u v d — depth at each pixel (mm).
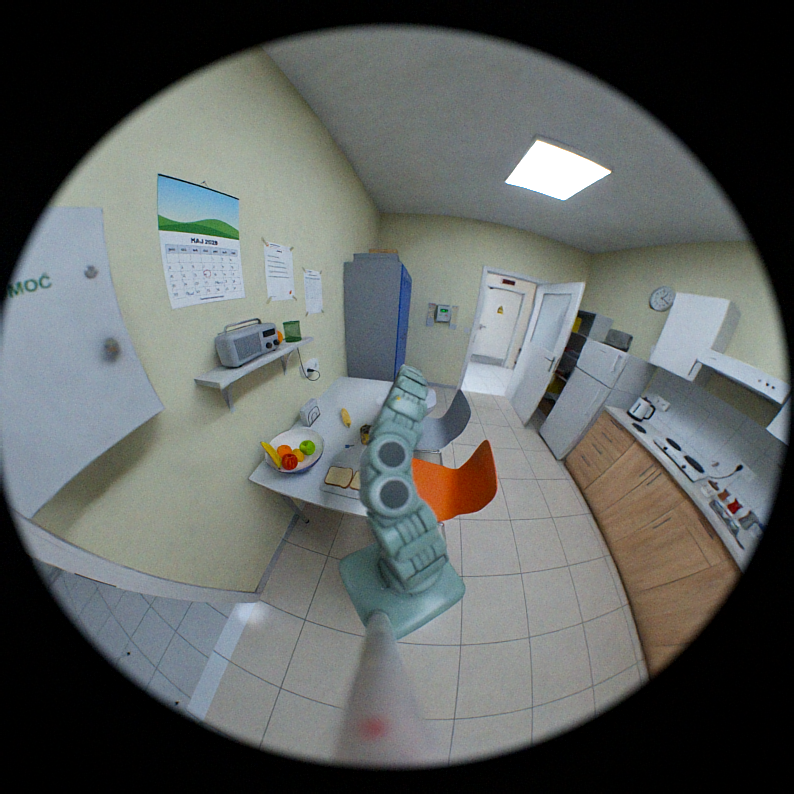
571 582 600
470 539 1040
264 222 484
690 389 502
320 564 858
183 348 371
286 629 464
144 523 220
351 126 409
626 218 505
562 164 377
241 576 527
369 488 303
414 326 2631
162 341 301
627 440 858
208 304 415
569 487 1322
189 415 419
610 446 1016
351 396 1371
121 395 164
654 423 832
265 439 815
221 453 551
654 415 842
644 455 679
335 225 982
